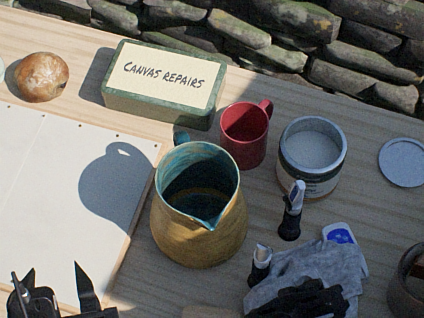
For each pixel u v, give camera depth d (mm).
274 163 1394
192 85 1400
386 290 1278
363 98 2293
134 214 1326
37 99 1436
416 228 1332
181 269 1298
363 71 2237
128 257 1308
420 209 1350
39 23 1548
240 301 1271
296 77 2337
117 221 1317
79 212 1325
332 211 1348
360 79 2241
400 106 2243
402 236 1325
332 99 1459
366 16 2053
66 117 1419
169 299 1272
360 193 1365
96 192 1343
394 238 1323
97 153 1380
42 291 791
